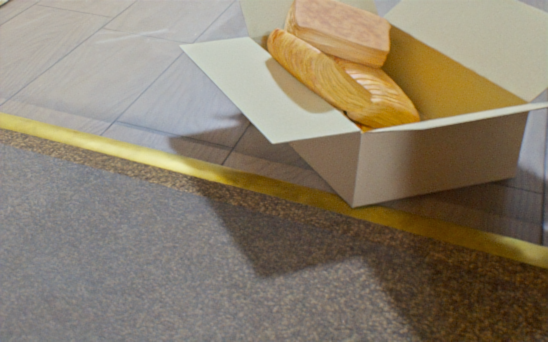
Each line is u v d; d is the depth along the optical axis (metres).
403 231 0.958
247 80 1.070
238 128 1.181
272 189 1.033
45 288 0.879
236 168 1.085
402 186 1.000
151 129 1.184
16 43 1.484
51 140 1.163
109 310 0.847
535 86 1.010
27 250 0.938
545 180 1.050
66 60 1.411
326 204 1.004
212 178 1.062
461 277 0.887
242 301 0.855
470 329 0.819
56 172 1.086
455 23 1.159
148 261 0.915
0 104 1.268
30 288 0.880
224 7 1.624
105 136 1.169
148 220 0.984
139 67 1.378
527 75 1.028
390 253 0.922
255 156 1.111
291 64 1.040
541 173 1.065
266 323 0.826
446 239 0.943
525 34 1.069
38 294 0.871
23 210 1.009
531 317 0.834
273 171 1.076
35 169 1.094
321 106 1.001
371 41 1.159
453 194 1.024
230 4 1.638
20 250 0.939
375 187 0.988
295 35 1.151
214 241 0.945
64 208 1.011
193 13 1.599
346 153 0.986
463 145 0.999
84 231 0.967
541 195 1.021
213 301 0.856
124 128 1.189
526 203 1.006
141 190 1.042
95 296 0.866
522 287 0.873
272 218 0.983
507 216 0.983
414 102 1.219
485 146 1.010
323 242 0.941
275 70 1.099
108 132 1.179
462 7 1.169
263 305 0.849
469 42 1.120
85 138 1.160
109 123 1.204
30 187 1.055
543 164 1.084
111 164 1.100
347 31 1.167
